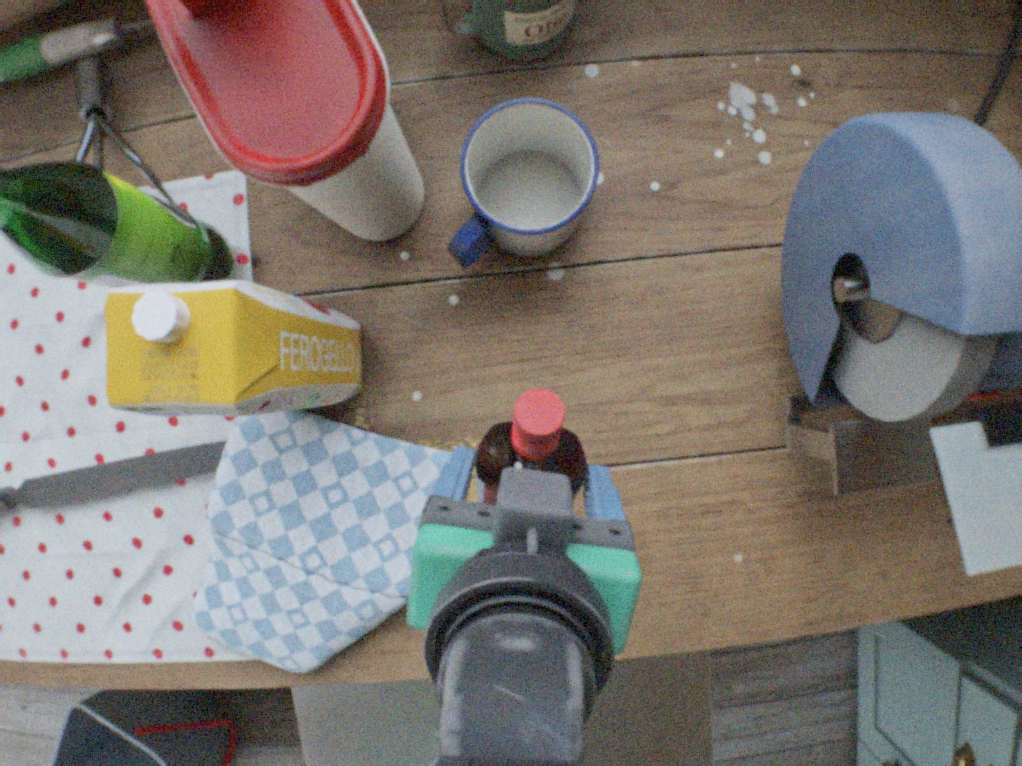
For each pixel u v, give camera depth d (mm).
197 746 1194
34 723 1343
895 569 433
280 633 407
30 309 429
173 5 253
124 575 434
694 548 434
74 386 430
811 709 1331
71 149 426
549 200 422
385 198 344
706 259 428
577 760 124
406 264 428
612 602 189
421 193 409
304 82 255
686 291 428
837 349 348
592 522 215
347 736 591
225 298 239
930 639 996
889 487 323
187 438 431
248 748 1339
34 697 1341
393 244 428
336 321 356
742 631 435
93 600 435
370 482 411
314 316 317
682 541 433
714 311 429
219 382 240
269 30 254
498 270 429
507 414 432
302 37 254
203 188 426
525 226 423
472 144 353
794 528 433
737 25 422
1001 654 892
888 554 433
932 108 423
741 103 424
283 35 254
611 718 589
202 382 240
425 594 191
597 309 429
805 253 348
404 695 589
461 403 431
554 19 379
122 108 426
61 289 428
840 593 434
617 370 430
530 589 164
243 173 260
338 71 254
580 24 423
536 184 422
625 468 432
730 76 423
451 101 425
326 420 413
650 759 590
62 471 420
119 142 387
